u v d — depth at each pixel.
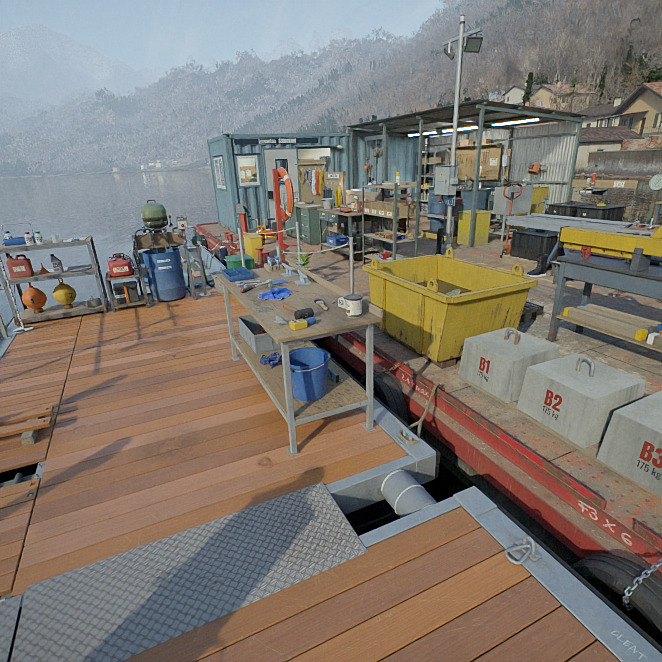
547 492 2.366
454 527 2.047
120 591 1.800
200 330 4.679
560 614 1.641
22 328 4.931
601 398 2.357
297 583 1.807
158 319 5.082
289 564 1.888
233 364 3.837
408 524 2.074
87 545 2.037
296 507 2.200
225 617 1.683
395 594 1.744
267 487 2.354
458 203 8.796
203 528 2.097
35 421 2.918
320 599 1.736
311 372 2.589
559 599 1.695
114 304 5.498
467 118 9.296
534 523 2.539
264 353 3.417
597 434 2.441
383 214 6.452
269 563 1.897
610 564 1.880
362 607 1.699
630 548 2.002
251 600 1.741
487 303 3.390
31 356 4.196
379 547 1.958
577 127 8.539
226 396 3.308
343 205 8.035
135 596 1.776
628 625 1.591
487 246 8.369
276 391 2.835
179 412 3.118
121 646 1.591
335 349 4.589
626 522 2.032
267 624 1.651
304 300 2.875
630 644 1.530
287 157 10.987
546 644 1.543
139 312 5.360
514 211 8.565
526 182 9.872
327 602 1.724
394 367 3.586
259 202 11.306
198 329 4.710
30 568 1.930
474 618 1.640
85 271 5.148
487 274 3.920
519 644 1.547
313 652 1.549
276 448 2.681
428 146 12.709
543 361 2.946
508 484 2.535
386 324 4.098
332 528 2.064
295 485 2.360
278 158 10.829
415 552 1.926
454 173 7.630
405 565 1.866
